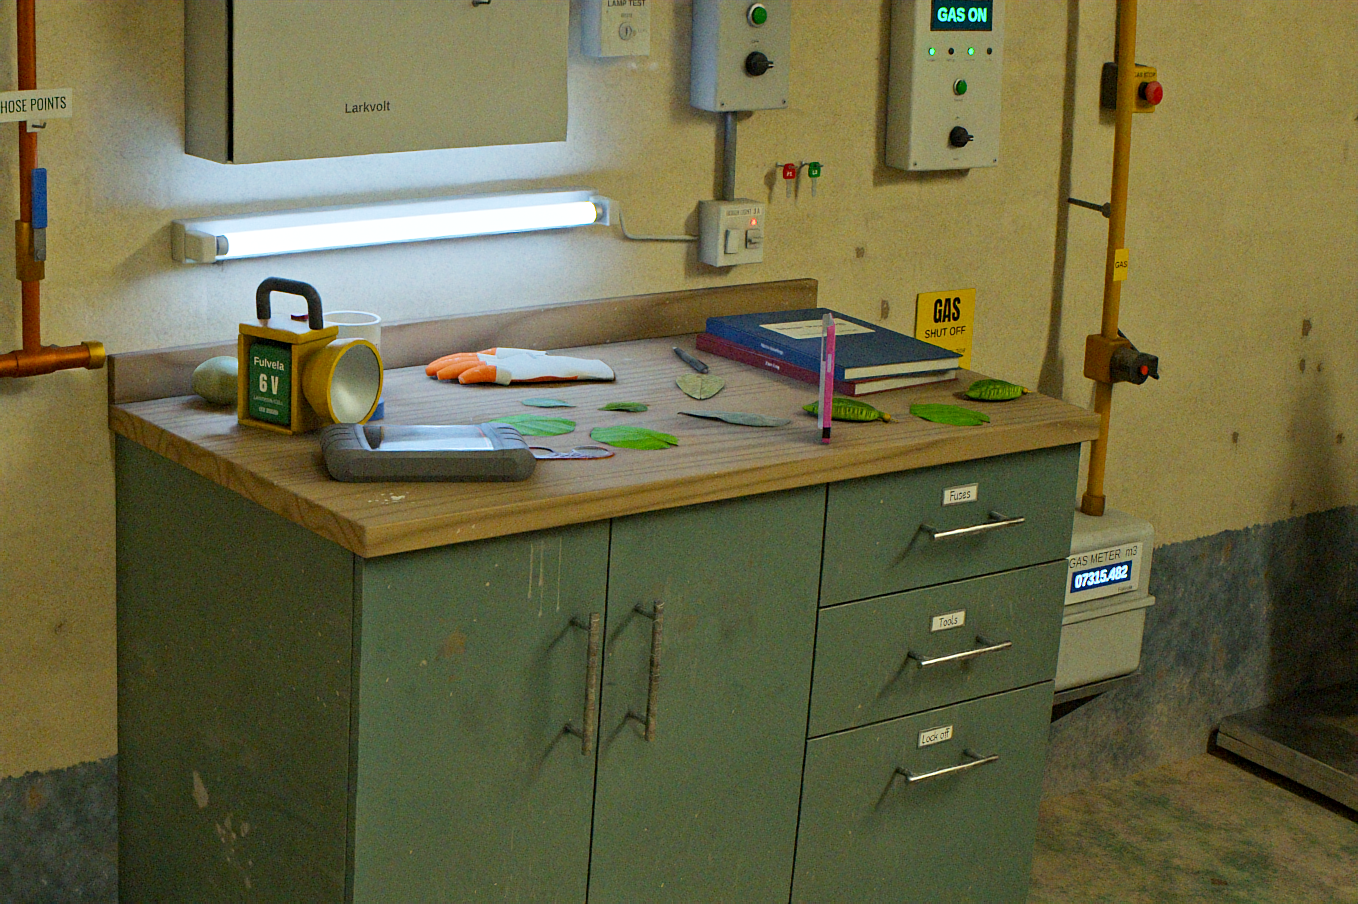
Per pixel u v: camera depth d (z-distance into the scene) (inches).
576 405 124.09
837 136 140.62
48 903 133.11
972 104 141.63
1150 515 163.53
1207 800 166.55
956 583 123.80
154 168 122.21
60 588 127.41
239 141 118.38
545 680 113.44
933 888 130.29
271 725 116.48
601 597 113.39
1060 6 145.62
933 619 123.72
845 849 126.08
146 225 123.02
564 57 124.92
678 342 137.17
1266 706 174.45
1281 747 167.49
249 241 122.27
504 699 112.72
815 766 123.14
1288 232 162.05
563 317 134.86
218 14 117.21
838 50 138.73
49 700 129.20
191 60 120.33
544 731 114.37
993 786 130.00
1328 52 158.88
